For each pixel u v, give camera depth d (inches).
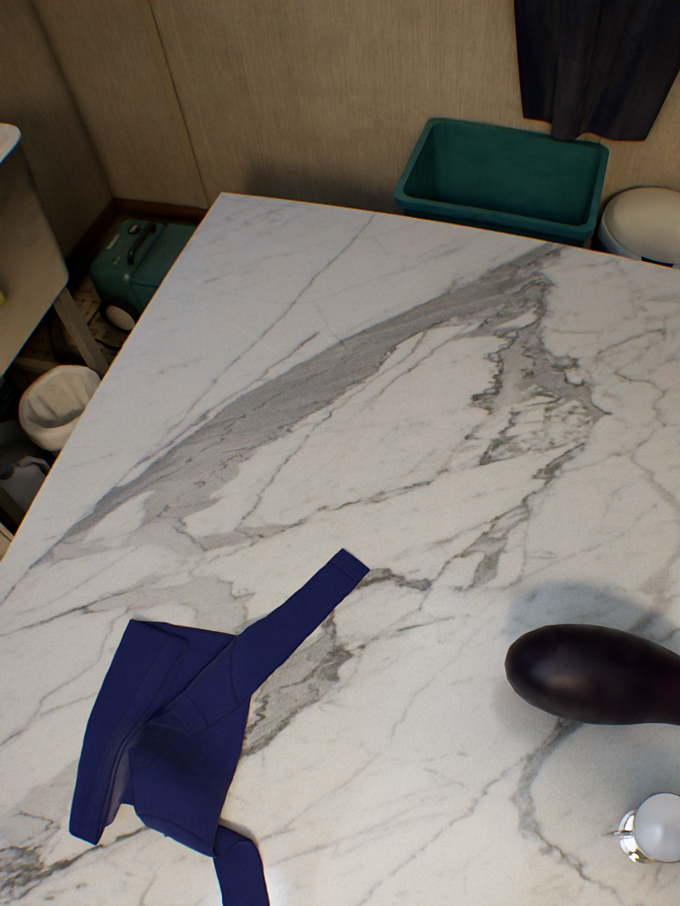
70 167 81.24
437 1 58.78
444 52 62.85
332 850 29.75
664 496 36.89
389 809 30.46
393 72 66.04
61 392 70.12
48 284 55.38
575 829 29.86
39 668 33.53
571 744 31.48
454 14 59.41
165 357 41.92
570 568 35.22
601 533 36.02
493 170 67.88
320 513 36.89
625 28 53.66
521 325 42.26
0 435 73.89
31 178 49.42
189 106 75.40
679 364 40.80
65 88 76.37
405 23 61.32
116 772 30.29
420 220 46.72
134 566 35.83
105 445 39.20
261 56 67.92
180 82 72.86
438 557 35.65
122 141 82.06
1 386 76.44
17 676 33.36
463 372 40.72
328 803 30.62
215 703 32.05
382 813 30.39
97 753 31.11
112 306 78.31
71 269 86.82
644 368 40.68
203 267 45.31
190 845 28.44
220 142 78.91
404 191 60.93
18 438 75.12
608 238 64.57
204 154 81.03
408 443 38.65
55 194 80.23
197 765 30.16
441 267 44.61
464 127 64.68
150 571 35.69
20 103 70.88
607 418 39.14
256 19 64.49
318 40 64.94
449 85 65.72
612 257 44.87
